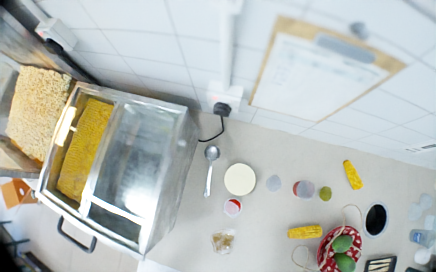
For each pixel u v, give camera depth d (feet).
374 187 1.859
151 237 1.023
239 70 1.131
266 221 1.766
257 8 0.647
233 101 1.328
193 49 1.028
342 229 1.540
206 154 1.978
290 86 1.076
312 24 0.601
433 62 0.497
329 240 1.640
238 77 1.217
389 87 0.794
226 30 0.724
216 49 0.980
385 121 1.150
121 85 1.999
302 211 1.796
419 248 1.462
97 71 1.728
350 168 1.824
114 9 0.783
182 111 1.269
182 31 0.889
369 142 1.674
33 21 0.908
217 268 1.583
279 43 0.758
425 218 1.632
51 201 1.004
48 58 1.147
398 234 1.606
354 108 1.142
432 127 0.939
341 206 1.799
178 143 1.252
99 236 0.951
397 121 1.081
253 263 1.604
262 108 1.530
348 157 2.000
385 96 0.881
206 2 0.674
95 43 1.157
